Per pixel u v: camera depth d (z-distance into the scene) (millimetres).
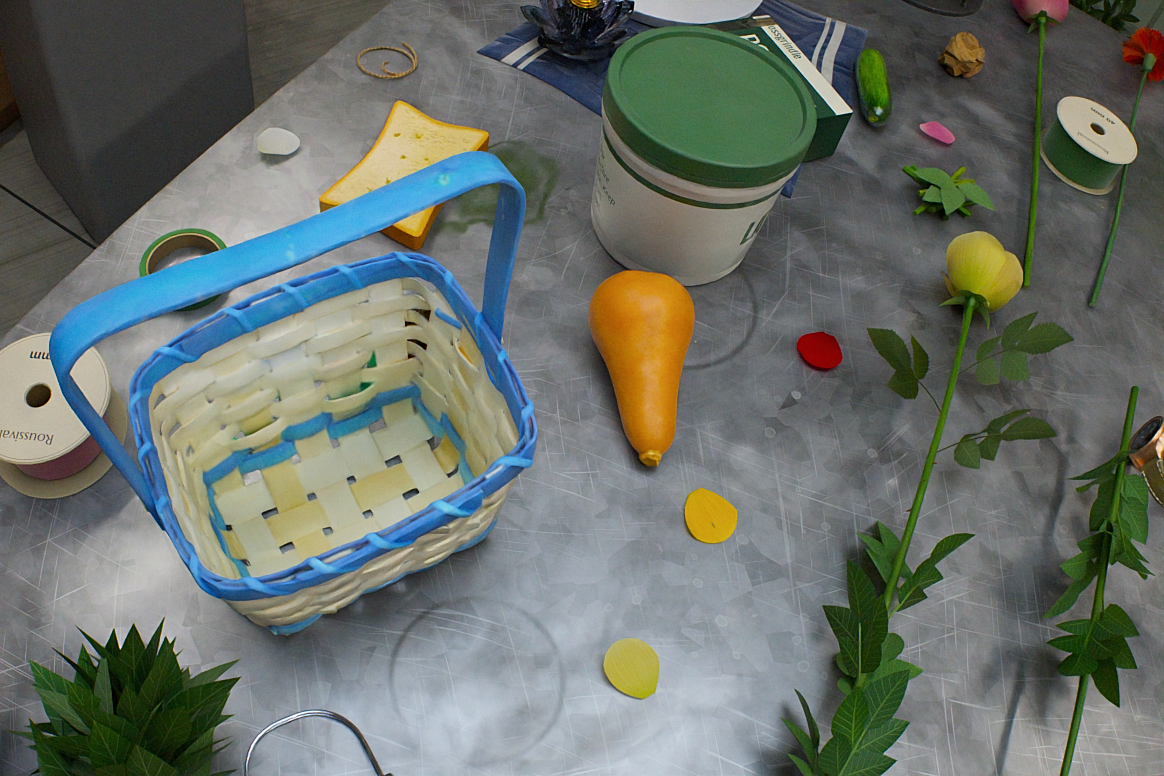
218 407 513
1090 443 671
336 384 550
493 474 445
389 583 503
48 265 1684
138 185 1649
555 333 649
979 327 715
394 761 485
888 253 741
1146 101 952
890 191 782
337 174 698
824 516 604
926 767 522
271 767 472
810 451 629
